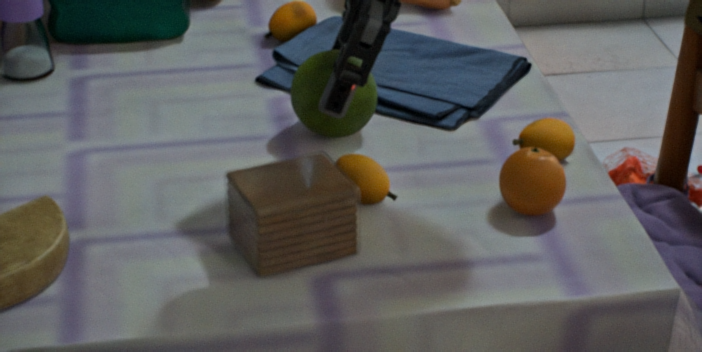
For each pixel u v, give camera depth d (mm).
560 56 3200
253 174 1040
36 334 964
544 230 1076
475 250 1052
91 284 1017
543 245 1057
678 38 3282
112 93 1292
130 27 1376
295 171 1043
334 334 978
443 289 1007
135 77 1321
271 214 998
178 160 1179
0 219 1037
